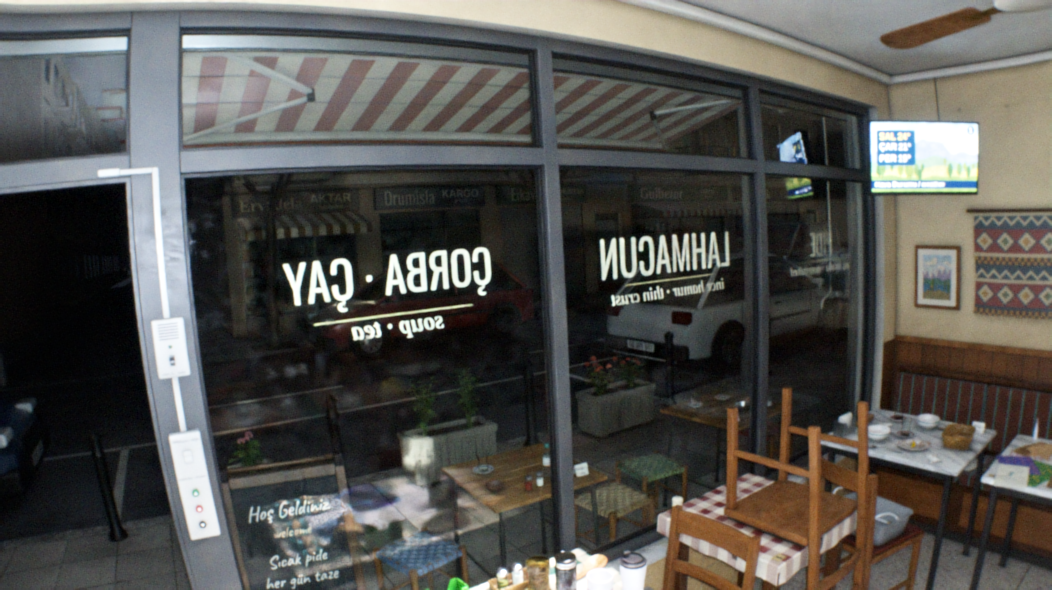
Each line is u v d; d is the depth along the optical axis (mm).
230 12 1531
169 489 1536
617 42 2191
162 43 1440
